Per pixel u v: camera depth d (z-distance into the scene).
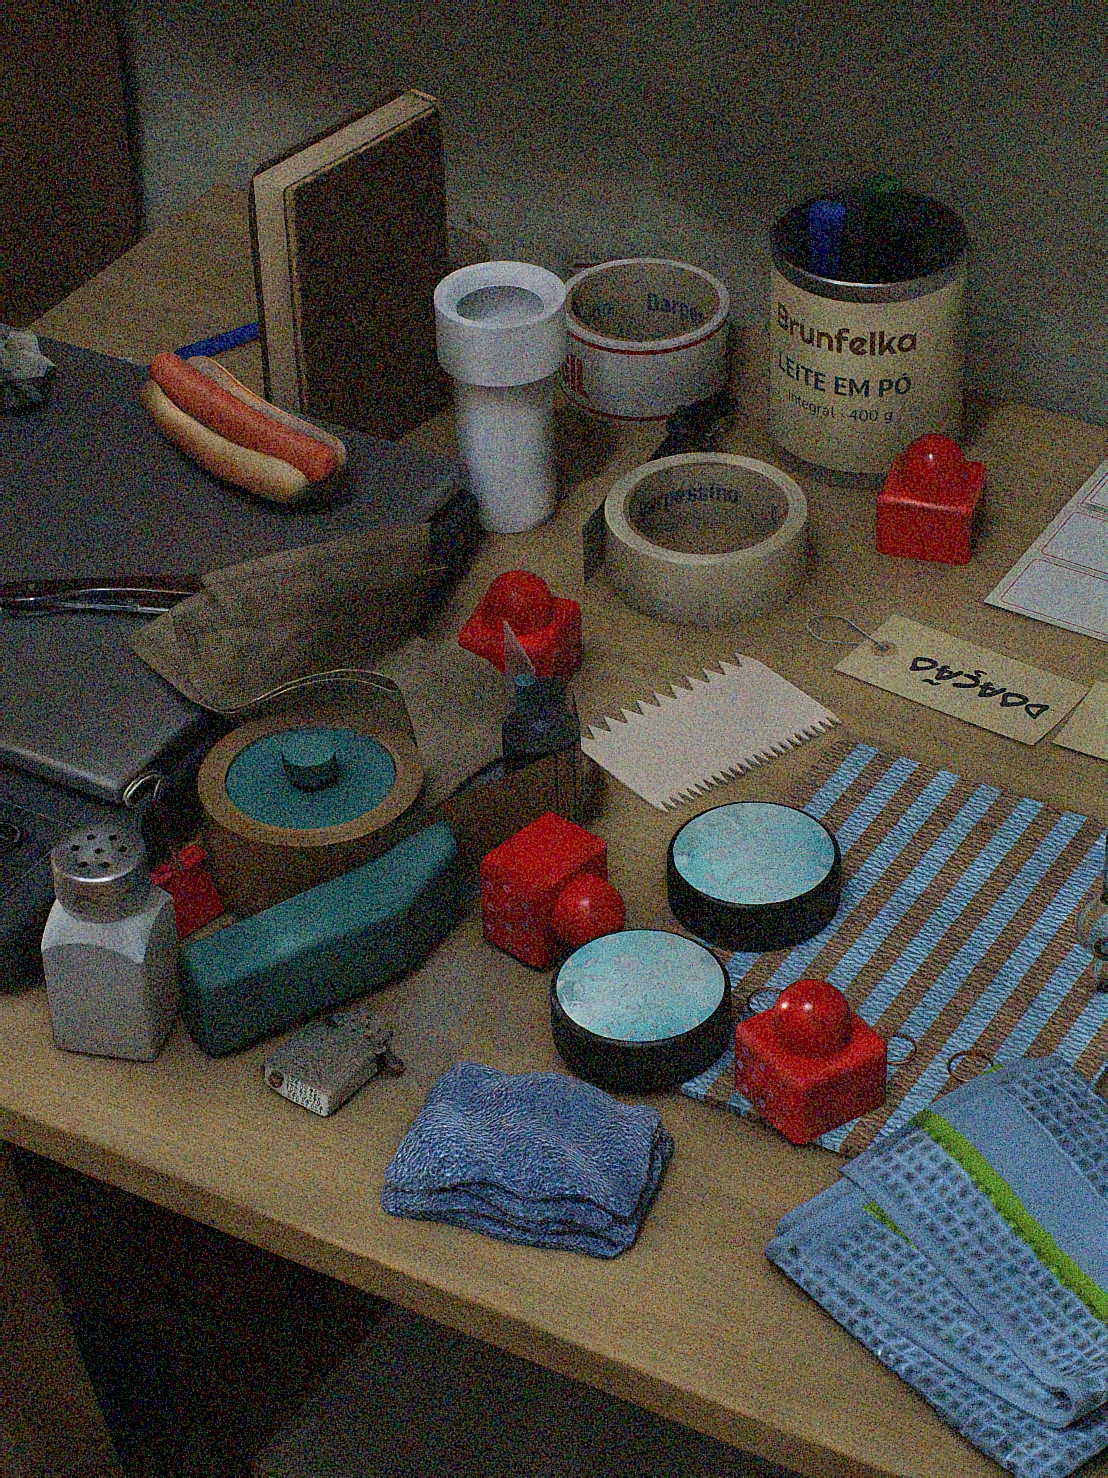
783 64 1.980
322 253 1.853
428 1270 1.477
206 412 1.824
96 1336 2.076
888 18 1.929
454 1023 1.593
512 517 1.883
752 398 1.985
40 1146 1.565
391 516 1.799
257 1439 2.044
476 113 2.109
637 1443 1.912
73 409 1.885
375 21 2.111
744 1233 1.488
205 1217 1.530
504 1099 1.519
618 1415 1.928
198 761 1.684
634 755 1.737
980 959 1.610
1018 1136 1.493
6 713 1.682
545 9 2.043
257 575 1.727
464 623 1.828
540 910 1.596
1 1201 1.799
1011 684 1.774
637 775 1.725
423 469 1.832
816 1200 1.494
